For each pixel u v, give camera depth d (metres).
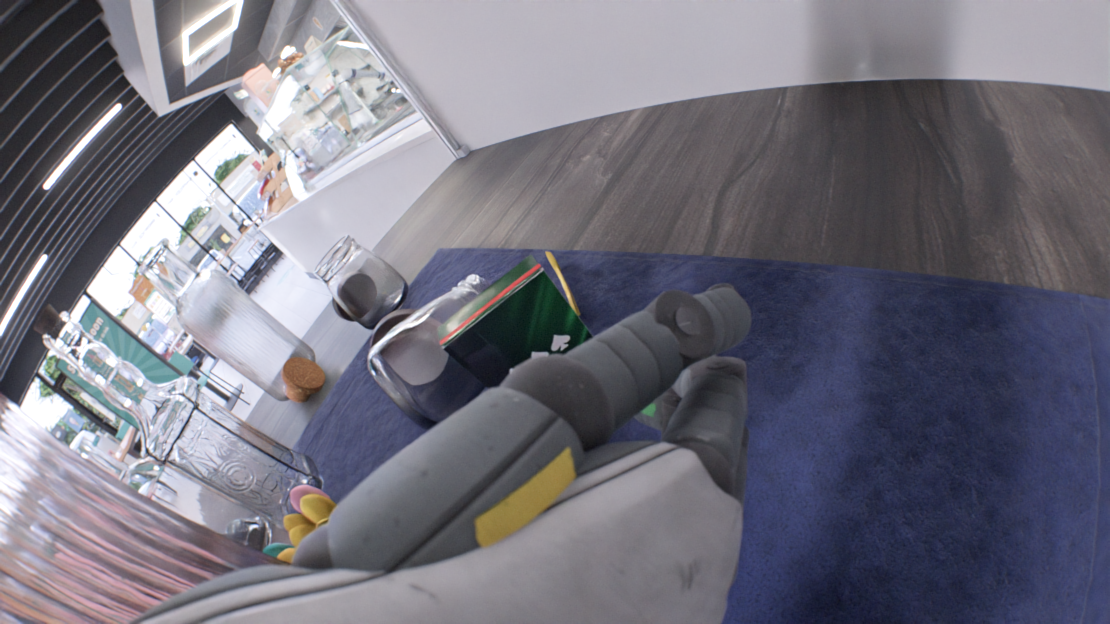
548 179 0.487
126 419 1.337
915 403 0.138
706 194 0.316
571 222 0.394
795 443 0.163
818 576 0.121
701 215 0.304
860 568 0.113
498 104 0.627
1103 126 0.108
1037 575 0.062
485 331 0.196
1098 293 0.091
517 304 0.195
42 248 2.733
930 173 0.202
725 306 0.095
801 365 0.185
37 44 1.017
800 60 0.329
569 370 0.070
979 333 0.132
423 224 0.623
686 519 0.052
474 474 0.051
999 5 0.150
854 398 0.158
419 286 0.471
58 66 1.353
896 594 0.097
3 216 1.661
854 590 0.109
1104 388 0.072
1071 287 0.105
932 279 0.163
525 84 0.563
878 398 0.151
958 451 0.113
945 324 0.146
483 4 0.466
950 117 0.214
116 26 1.468
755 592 0.131
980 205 0.166
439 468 0.051
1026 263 0.130
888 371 0.154
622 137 0.464
